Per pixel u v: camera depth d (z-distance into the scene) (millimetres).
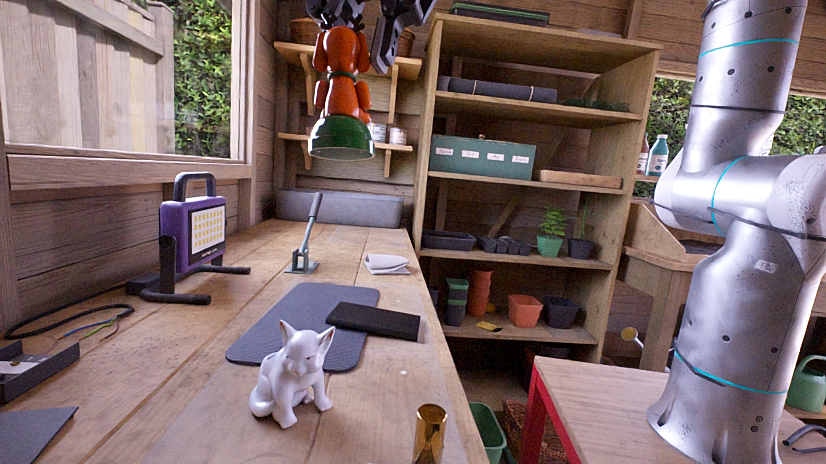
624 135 1477
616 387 646
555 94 1368
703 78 506
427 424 224
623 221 1445
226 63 2028
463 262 1833
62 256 567
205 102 2068
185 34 2004
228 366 412
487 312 1731
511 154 1447
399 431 335
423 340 523
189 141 2094
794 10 442
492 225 1813
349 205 1467
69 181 518
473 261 1782
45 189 529
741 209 454
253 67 1168
